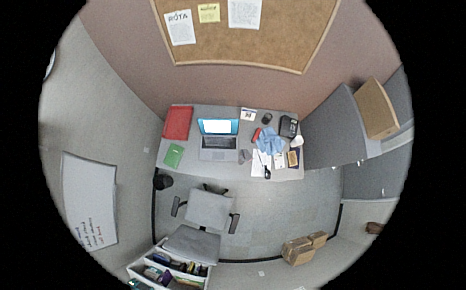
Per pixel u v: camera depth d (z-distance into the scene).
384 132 0.198
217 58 0.599
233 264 0.777
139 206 0.941
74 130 0.286
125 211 0.680
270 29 0.380
